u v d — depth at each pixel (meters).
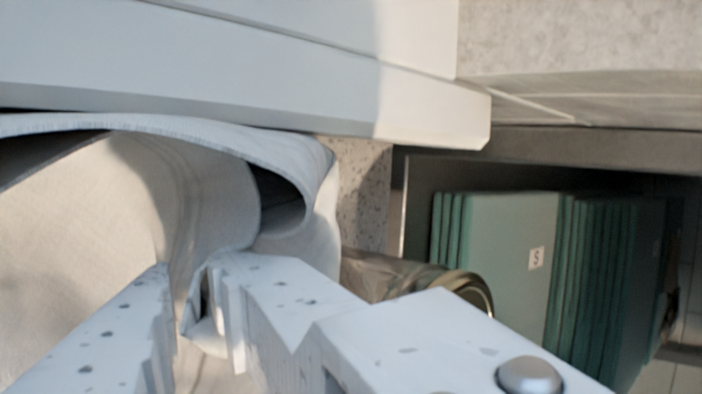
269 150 0.095
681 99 0.173
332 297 0.080
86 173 0.138
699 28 0.120
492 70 0.167
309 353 0.056
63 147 0.085
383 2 0.145
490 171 0.523
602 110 0.233
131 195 0.140
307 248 0.184
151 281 0.090
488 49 0.168
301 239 0.183
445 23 0.169
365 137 0.157
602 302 0.579
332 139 0.283
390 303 0.057
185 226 0.119
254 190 0.111
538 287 0.547
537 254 0.533
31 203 0.136
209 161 0.113
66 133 0.100
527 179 0.594
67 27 0.083
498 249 0.463
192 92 0.104
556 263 0.615
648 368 0.978
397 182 0.424
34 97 0.082
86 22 0.085
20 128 0.061
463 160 0.481
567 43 0.148
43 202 0.138
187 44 0.101
